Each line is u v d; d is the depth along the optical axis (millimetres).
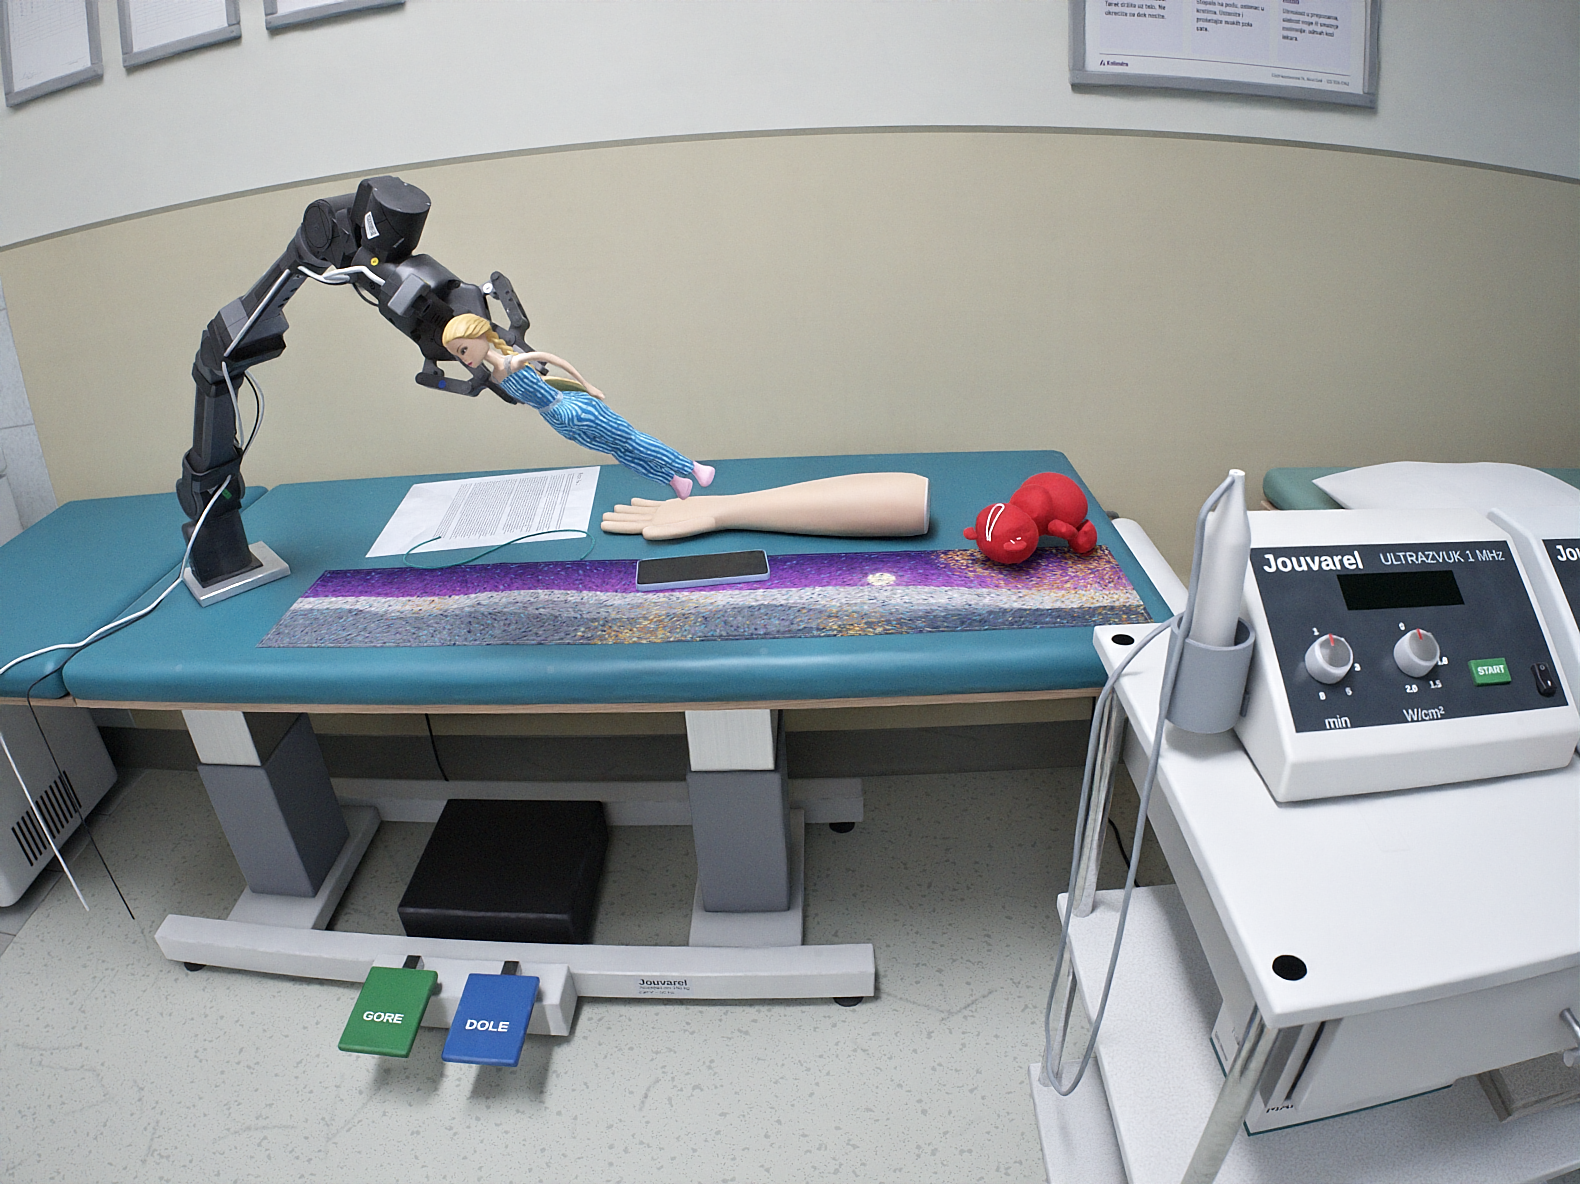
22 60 1333
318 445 1689
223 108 1415
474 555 1326
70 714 1759
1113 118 1440
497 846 1614
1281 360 1609
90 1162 1085
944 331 1601
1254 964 516
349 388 1642
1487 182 1446
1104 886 1647
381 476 1717
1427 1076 532
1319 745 617
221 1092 1247
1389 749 612
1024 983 1463
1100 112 1437
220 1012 1393
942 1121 1242
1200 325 1586
